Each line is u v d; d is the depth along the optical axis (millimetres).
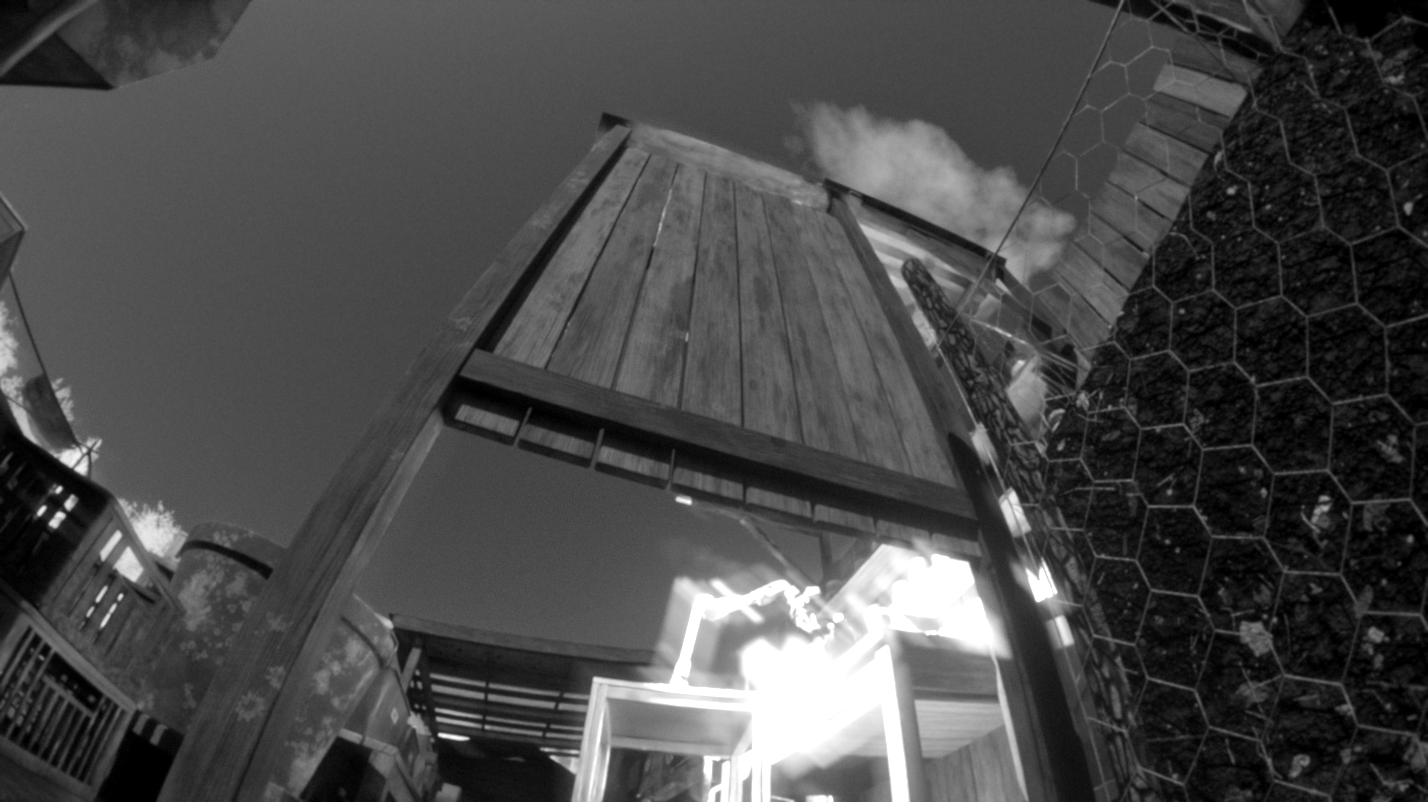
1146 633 304
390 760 1093
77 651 396
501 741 7032
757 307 1029
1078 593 376
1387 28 113
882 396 921
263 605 349
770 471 675
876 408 885
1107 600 350
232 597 743
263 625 338
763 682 1951
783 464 678
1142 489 352
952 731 1304
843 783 1856
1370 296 172
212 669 658
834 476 689
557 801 6786
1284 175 243
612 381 737
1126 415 389
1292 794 135
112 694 427
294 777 698
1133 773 250
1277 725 169
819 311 1103
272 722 296
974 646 1248
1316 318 216
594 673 5330
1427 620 94
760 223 1417
